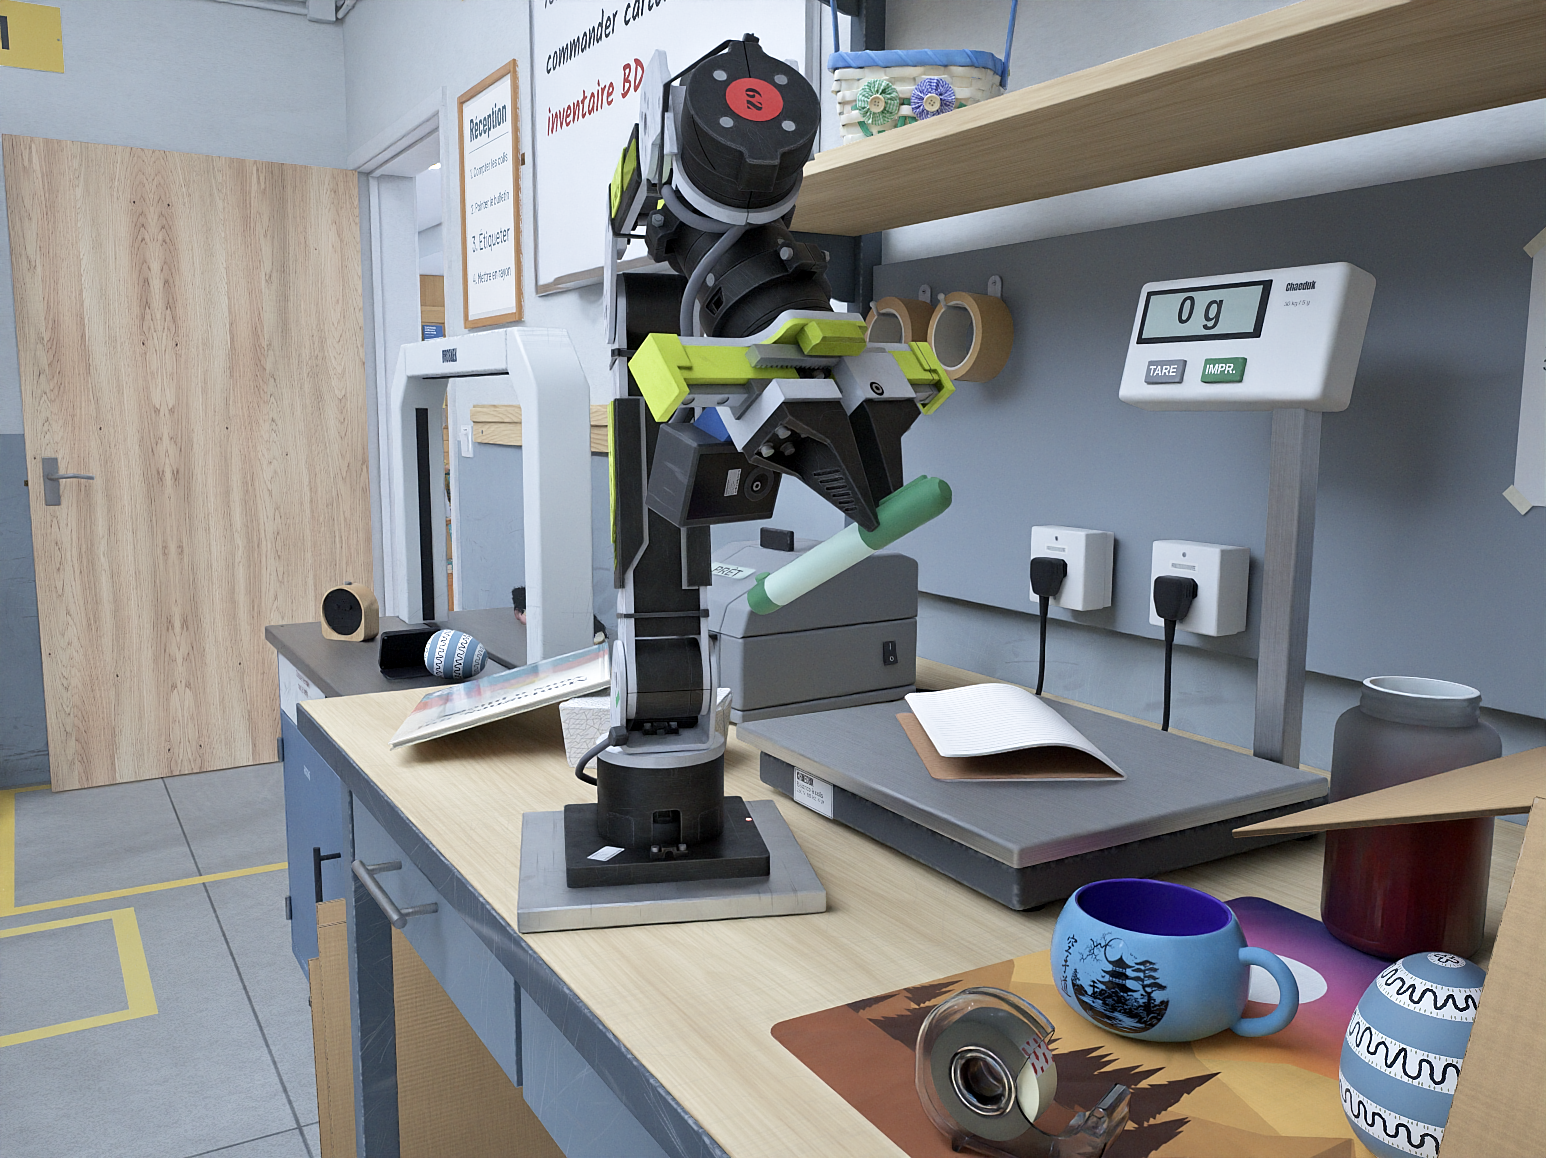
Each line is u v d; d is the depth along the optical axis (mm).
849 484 577
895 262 1764
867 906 881
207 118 4226
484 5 3143
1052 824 867
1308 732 1239
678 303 886
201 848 3584
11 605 4105
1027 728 1009
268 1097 2296
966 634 1683
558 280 2681
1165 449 1330
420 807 1093
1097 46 1416
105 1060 2422
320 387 4371
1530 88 933
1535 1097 453
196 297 4128
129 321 4031
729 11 2087
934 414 1660
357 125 4321
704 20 2162
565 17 2679
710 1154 599
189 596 4223
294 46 4336
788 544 1455
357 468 4472
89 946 2931
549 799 1117
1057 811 895
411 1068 1769
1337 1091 643
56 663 4034
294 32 4331
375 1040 1519
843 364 606
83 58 4026
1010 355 1526
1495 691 1046
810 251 604
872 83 1330
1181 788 951
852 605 1429
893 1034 699
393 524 4606
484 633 2500
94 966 2827
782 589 626
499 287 3159
